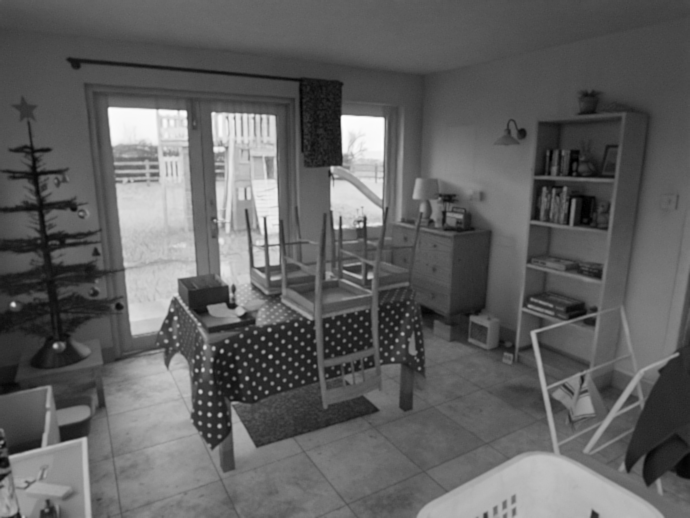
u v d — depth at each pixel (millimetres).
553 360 3340
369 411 2812
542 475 1141
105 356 3460
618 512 1011
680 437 1307
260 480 2209
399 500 2081
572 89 3173
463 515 1017
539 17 2596
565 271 3107
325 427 2656
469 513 1027
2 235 2984
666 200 2711
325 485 2178
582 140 2974
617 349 3096
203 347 2059
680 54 2577
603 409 1562
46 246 2575
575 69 3137
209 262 3838
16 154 2940
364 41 3180
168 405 2880
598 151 3029
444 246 3820
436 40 3139
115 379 3214
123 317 3568
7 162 2923
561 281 3378
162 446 2464
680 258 2685
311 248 4195
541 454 1145
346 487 2165
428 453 2420
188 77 3386
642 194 2850
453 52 3487
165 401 2928
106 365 3431
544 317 3252
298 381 2316
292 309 2426
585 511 1073
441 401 2947
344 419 2724
